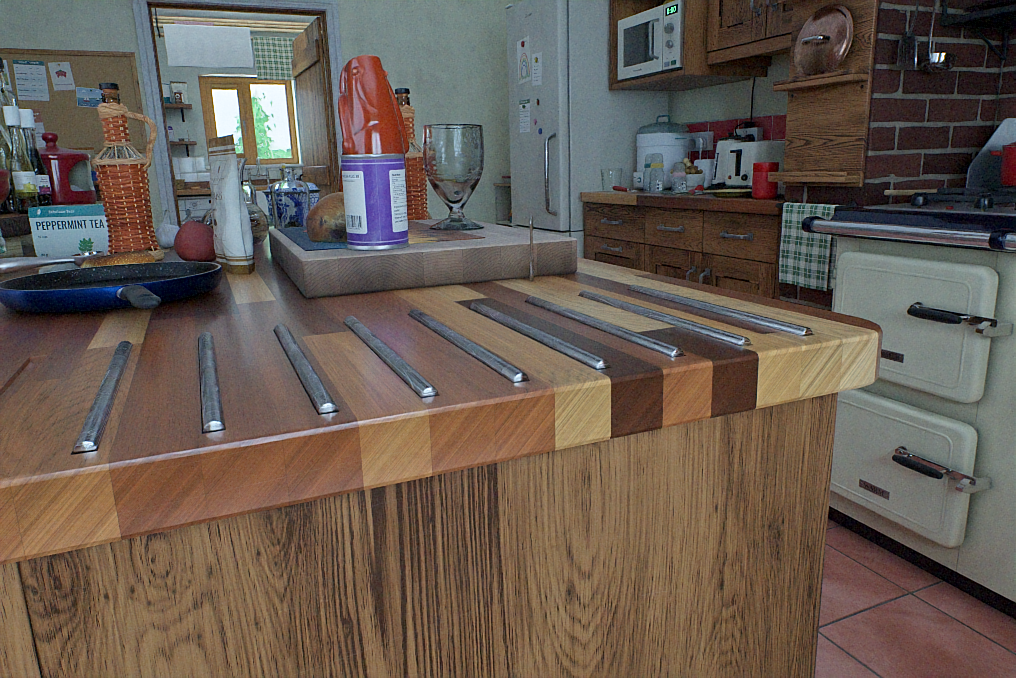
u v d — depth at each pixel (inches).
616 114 135.95
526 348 21.60
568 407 18.07
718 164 116.72
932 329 63.87
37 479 13.55
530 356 20.69
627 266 124.45
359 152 41.35
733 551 23.49
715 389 19.93
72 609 15.56
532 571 20.35
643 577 22.12
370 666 18.85
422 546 18.75
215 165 40.14
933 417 65.20
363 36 180.74
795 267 84.57
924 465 64.08
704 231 103.83
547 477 19.90
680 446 21.64
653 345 20.99
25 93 154.53
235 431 15.42
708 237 103.17
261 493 15.33
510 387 17.87
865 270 69.59
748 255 96.07
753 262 95.37
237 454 14.95
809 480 24.28
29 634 15.32
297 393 17.92
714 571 23.32
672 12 114.01
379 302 29.77
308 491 15.75
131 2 159.47
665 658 23.23
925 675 57.31
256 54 227.29
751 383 20.44
